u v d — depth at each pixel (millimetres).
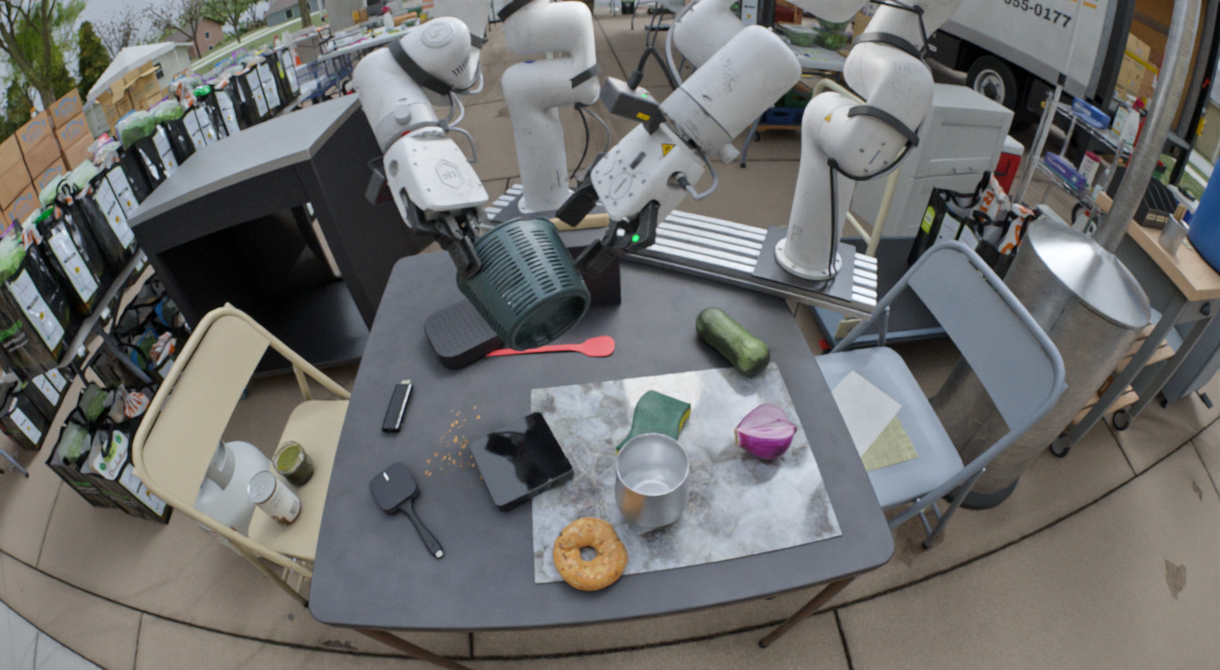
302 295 1826
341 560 531
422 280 917
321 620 473
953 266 900
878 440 955
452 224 492
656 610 503
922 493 862
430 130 476
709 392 711
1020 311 734
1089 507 1180
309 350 1594
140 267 2393
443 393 721
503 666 1031
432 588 516
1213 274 722
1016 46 2928
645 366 751
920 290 968
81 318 869
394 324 832
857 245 1843
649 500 498
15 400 1146
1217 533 917
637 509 518
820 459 629
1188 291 689
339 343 1614
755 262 860
